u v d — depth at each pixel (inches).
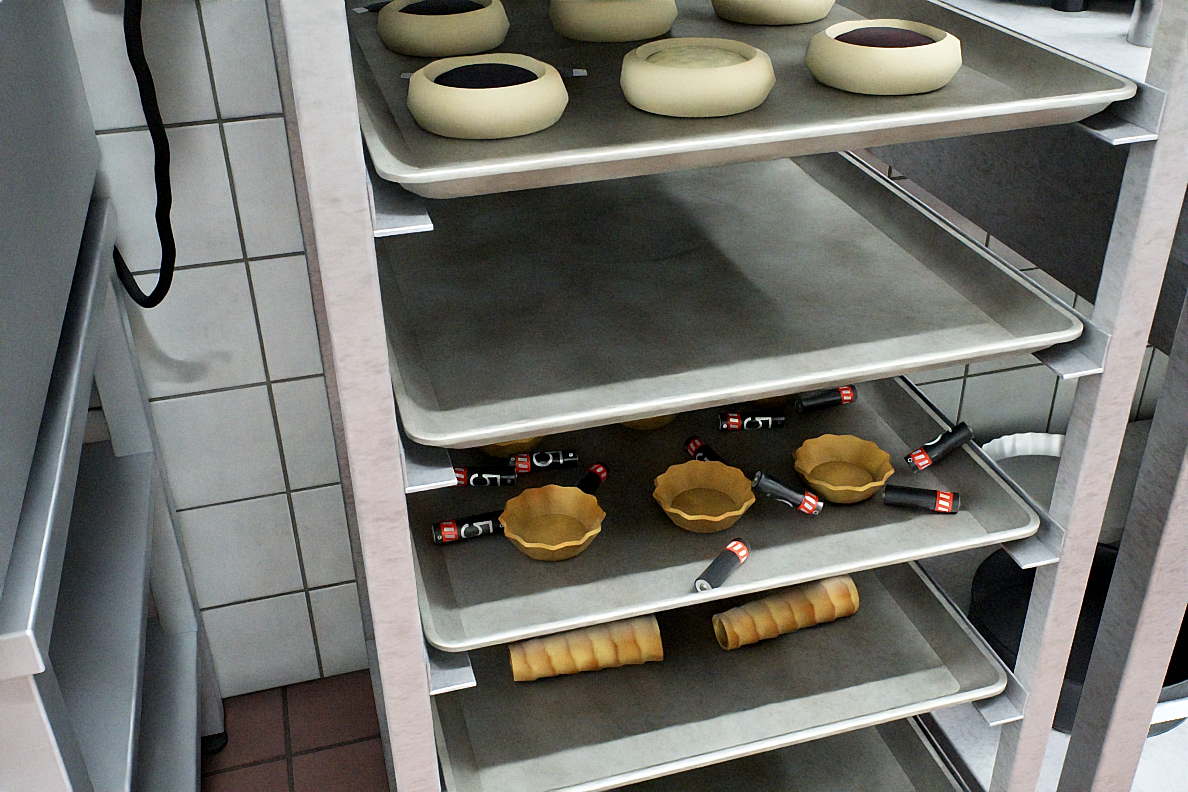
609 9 30.79
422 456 24.74
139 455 48.34
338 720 59.00
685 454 34.45
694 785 38.02
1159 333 34.21
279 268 49.95
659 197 36.83
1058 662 32.10
